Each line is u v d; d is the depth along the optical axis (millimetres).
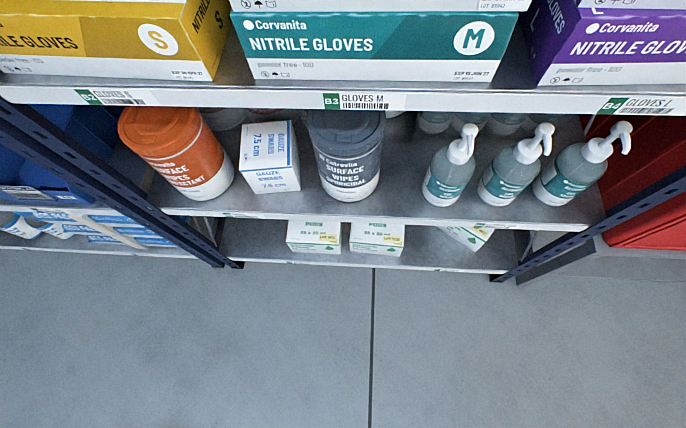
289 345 1039
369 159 529
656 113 334
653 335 1002
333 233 928
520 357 995
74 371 1038
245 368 1018
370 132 493
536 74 323
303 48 303
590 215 621
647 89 315
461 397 961
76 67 344
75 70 349
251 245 1030
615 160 695
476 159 681
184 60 321
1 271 1183
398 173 677
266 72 333
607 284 1067
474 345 1014
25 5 296
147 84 348
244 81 343
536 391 958
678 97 313
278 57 315
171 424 968
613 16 256
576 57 290
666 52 282
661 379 955
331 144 486
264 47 305
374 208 648
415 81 332
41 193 659
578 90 318
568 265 820
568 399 946
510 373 979
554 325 1026
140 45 309
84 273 1165
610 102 324
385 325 1049
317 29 285
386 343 1028
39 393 1017
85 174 572
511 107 339
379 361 1009
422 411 951
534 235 882
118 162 744
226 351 1040
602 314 1032
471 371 986
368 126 498
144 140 504
